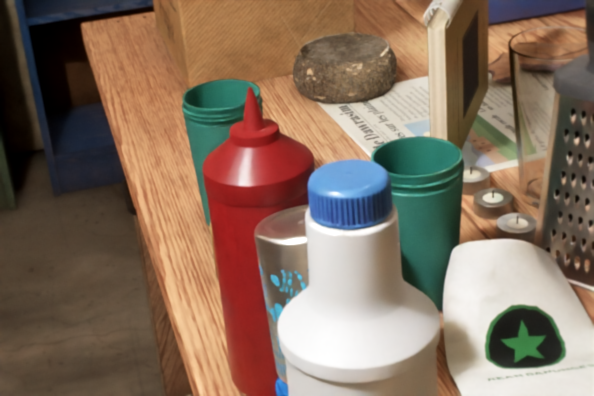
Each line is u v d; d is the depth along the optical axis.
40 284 2.709
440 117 1.144
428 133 1.279
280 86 1.438
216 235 0.832
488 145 1.240
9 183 3.026
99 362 2.409
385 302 0.571
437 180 0.900
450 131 1.165
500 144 1.240
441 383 0.881
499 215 1.095
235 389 0.896
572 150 0.944
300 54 1.392
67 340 2.491
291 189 0.800
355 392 0.573
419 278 0.943
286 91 1.422
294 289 0.754
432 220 0.915
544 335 0.911
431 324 0.586
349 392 0.573
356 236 0.551
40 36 3.234
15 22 3.208
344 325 0.570
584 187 0.948
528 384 0.851
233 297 0.845
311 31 1.449
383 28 1.597
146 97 1.443
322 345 0.571
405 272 0.944
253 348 0.857
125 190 1.427
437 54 1.113
